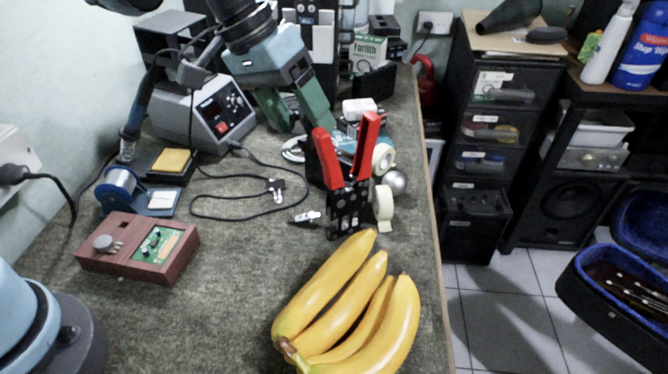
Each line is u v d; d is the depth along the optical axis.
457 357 1.280
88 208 0.641
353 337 0.444
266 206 0.648
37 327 0.379
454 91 1.400
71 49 0.644
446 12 1.426
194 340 0.478
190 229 0.564
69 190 0.663
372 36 0.907
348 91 0.932
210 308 0.510
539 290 1.469
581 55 1.185
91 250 0.535
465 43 1.296
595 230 1.559
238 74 0.481
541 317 1.387
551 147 1.241
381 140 0.775
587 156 1.273
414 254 0.576
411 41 1.520
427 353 0.468
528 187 1.465
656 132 1.330
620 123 1.271
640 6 1.135
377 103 0.892
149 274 0.519
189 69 0.409
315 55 0.748
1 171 0.485
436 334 0.485
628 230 0.908
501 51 1.132
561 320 1.379
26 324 0.369
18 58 0.547
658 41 0.972
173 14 0.686
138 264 0.518
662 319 0.755
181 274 0.548
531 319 1.381
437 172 1.588
